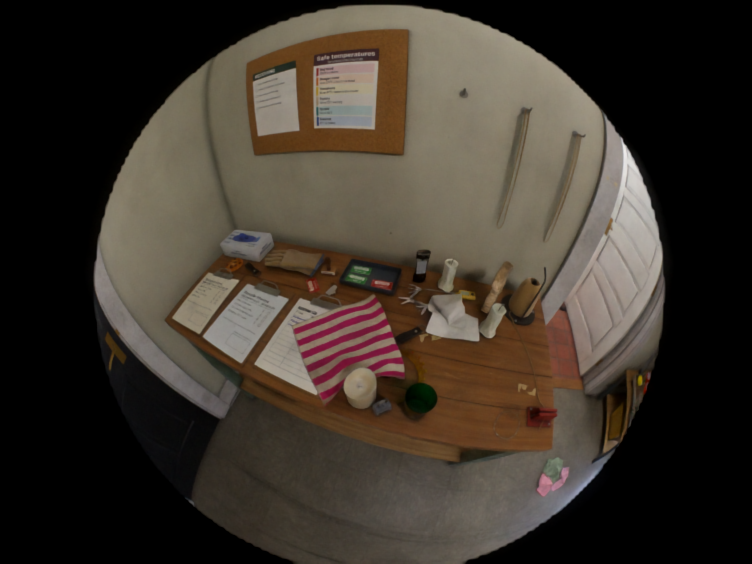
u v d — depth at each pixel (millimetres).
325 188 809
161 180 563
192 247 853
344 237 950
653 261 598
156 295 686
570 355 1510
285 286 831
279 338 671
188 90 404
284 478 966
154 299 676
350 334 690
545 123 421
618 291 1070
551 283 776
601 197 462
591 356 1270
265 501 826
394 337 692
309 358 628
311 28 340
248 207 974
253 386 1160
